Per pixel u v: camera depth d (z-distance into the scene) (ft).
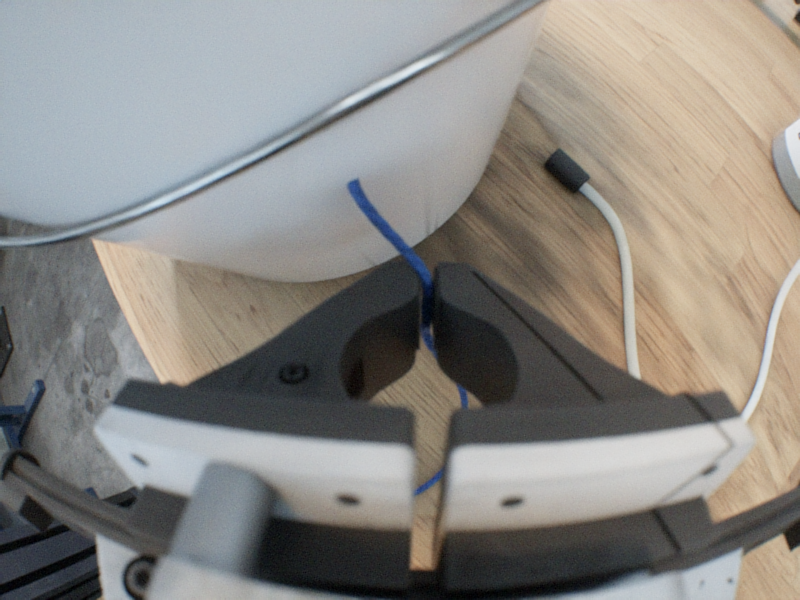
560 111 0.622
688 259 0.559
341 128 0.200
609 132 0.607
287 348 0.221
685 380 0.531
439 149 0.310
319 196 0.272
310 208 0.287
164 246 0.287
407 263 0.339
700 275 0.553
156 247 0.290
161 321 0.643
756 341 0.519
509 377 0.228
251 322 0.622
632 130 0.603
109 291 4.009
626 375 0.193
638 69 0.621
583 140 0.609
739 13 0.623
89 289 4.064
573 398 0.180
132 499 0.903
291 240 0.346
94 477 3.681
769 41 0.600
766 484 0.468
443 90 0.221
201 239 0.280
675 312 0.550
